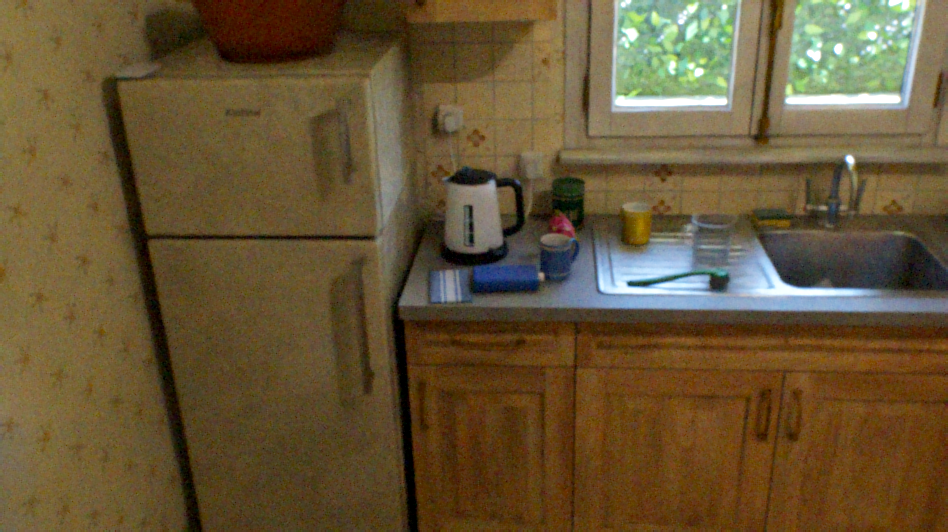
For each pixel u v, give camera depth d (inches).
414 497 100.90
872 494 89.15
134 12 83.36
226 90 74.99
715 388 85.70
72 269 72.93
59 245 71.02
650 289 84.51
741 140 98.87
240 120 75.96
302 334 84.10
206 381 87.18
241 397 87.61
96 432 76.97
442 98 99.45
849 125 96.51
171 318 84.58
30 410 67.34
